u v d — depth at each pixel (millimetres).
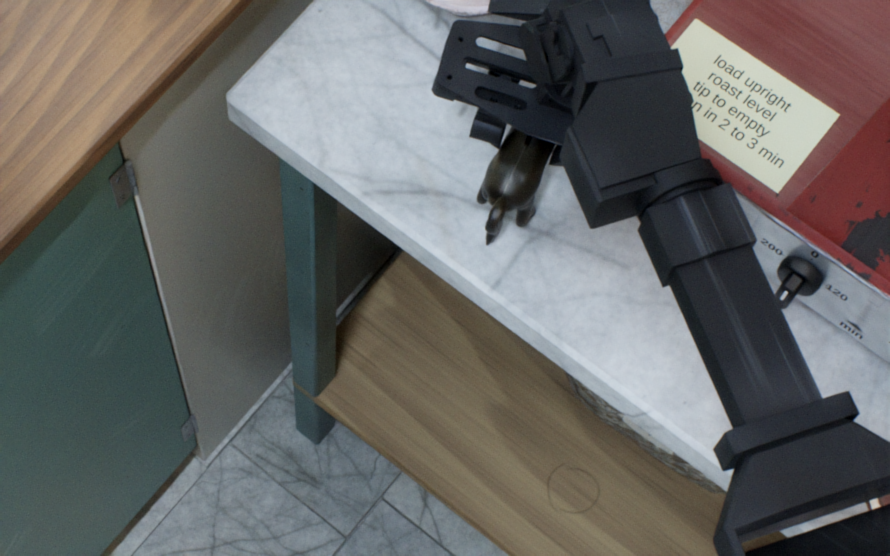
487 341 1760
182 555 1868
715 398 1063
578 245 1102
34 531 1546
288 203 1324
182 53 1115
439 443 1721
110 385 1461
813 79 1037
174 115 1196
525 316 1086
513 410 1732
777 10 1055
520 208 1066
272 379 1923
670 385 1066
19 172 1085
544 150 1061
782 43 1046
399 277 1788
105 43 1118
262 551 1868
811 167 1015
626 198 819
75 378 1376
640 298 1088
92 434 1506
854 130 1023
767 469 761
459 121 1137
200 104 1223
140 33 1120
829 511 774
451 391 1741
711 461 1052
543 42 883
